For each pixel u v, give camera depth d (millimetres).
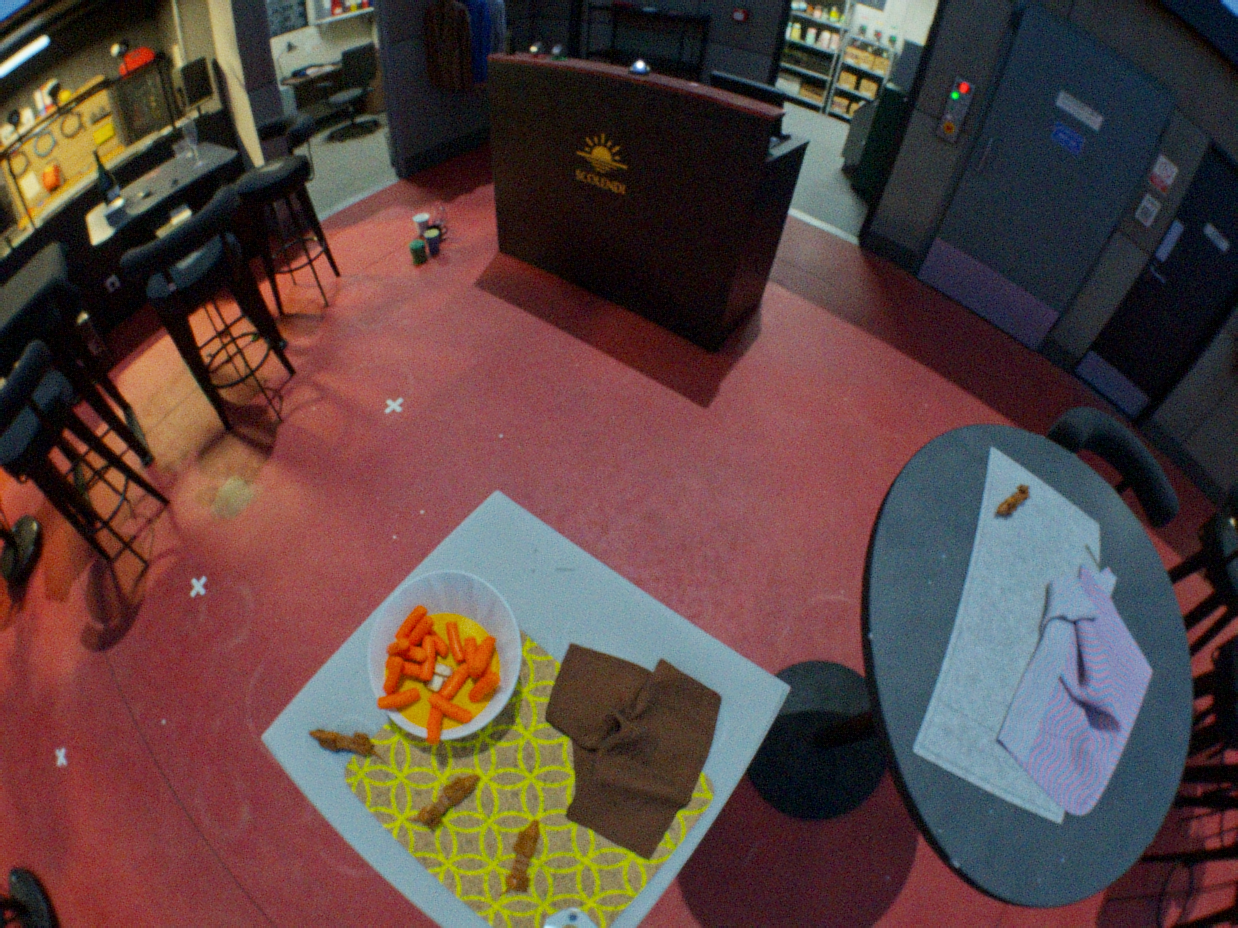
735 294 2120
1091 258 2090
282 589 1454
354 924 862
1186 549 1843
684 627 672
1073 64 1442
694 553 1700
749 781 1256
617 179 1960
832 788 1229
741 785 1248
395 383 2049
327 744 504
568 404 2051
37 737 799
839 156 4512
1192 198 1395
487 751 545
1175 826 877
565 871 463
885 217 2938
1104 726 417
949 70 2010
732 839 1148
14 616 1038
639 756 545
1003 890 321
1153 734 408
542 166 2126
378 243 2732
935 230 2758
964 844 367
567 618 666
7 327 760
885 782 1243
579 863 471
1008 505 626
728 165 1645
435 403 1999
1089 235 2018
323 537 1592
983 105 2018
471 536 726
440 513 1704
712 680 629
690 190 1809
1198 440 2064
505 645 566
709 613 1574
